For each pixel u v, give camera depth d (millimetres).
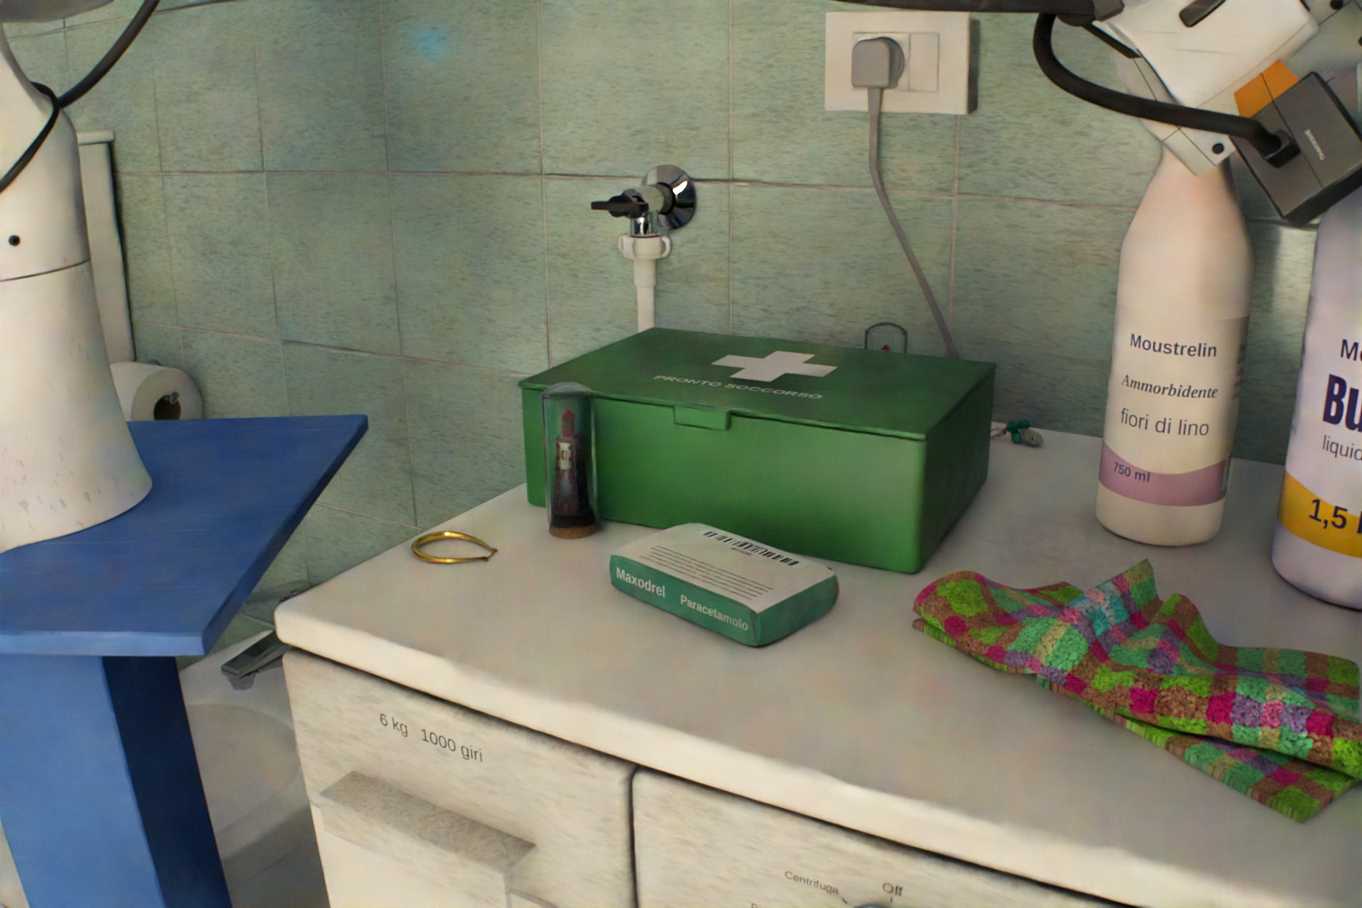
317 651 570
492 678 513
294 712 593
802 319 1003
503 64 1077
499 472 1230
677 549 594
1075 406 905
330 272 1272
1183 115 378
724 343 781
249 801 1327
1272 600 572
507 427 1206
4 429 557
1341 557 551
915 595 589
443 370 1228
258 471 684
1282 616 554
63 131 563
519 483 1220
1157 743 448
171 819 698
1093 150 839
